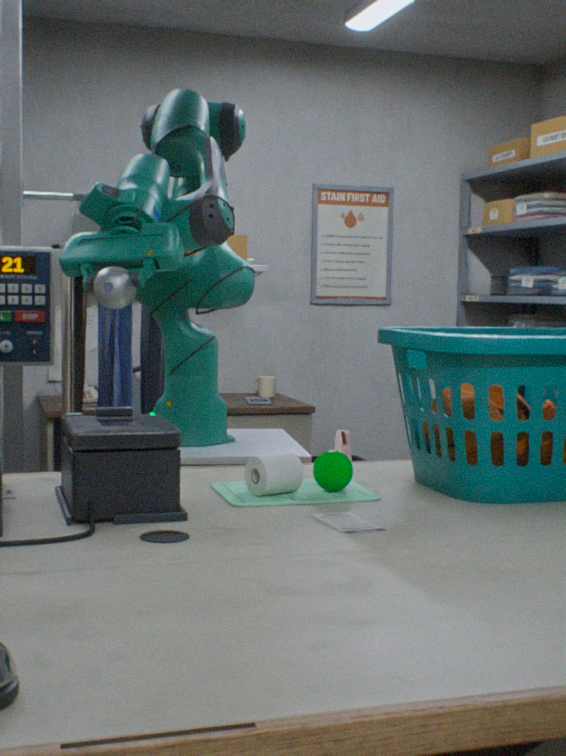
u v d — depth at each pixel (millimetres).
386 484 1664
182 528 1331
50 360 2779
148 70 4631
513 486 1520
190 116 1904
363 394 5088
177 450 1370
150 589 1057
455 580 1111
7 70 2756
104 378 3020
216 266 2004
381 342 1679
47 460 4089
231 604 1011
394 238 5063
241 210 4818
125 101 4612
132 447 1350
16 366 2832
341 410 5060
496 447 1526
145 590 1053
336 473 1547
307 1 4153
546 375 1483
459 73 5089
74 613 975
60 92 4524
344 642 907
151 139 1909
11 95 2764
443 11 4263
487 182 5188
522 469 1516
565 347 1459
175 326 2009
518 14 4288
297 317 4949
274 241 4880
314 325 4978
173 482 1370
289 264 4913
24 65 4469
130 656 863
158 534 1294
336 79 4900
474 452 1565
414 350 1767
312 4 4195
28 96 4485
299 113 4860
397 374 1697
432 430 1587
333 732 740
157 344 3056
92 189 1624
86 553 1196
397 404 5149
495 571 1150
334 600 1031
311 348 4984
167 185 1737
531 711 790
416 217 5089
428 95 5050
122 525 1342
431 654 881
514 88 5187
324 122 4902
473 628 952
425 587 1082
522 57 5058
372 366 5089
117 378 2781
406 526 1365
